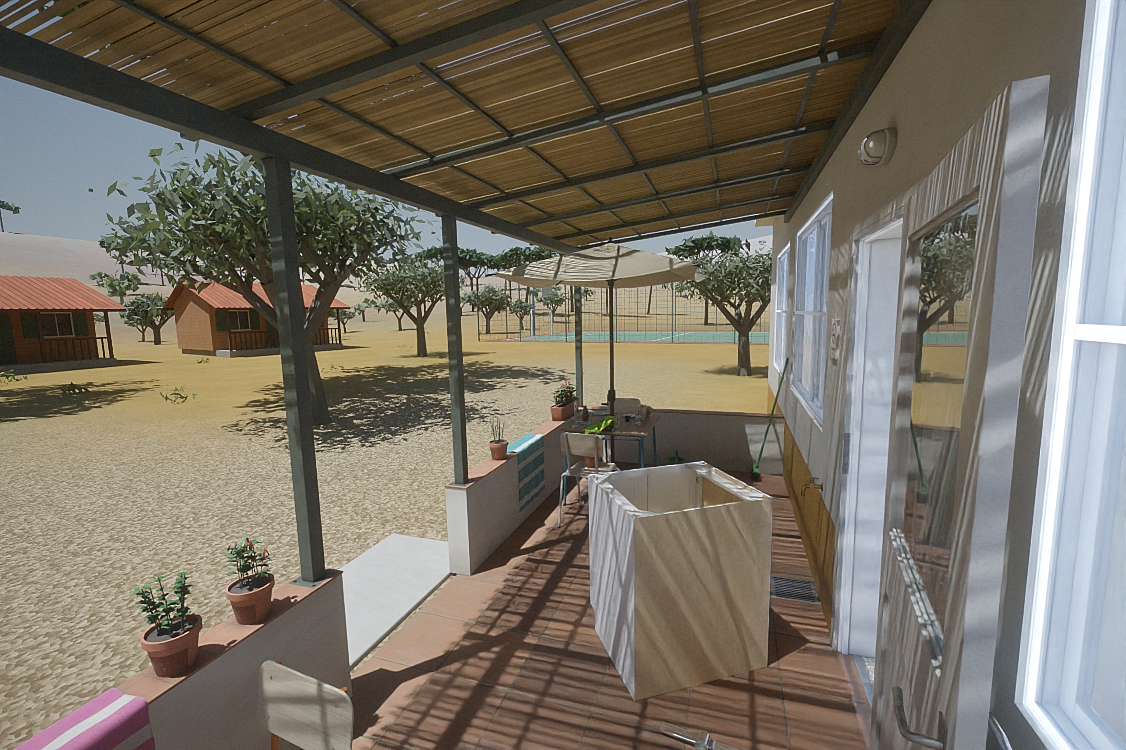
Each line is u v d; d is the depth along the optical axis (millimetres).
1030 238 669
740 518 2287
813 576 3204
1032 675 925
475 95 1968
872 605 2446
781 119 2636
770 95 2313
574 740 2039
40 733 1362
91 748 1346
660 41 1742
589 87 2021
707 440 5419
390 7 1407
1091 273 812
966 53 1214
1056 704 864
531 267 4021
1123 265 772
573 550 3657
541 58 1761
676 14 1600
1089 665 788
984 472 722
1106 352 803
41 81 1274
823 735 2038
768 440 5214
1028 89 652
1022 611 935
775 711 2163
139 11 1277
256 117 1806
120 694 1505
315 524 2131
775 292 6588
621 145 2676
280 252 1959
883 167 1878
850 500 2409
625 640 2300
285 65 1614
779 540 3746
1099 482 775
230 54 1502
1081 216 821
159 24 1335
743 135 2805
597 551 2628
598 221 4675
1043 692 910
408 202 2733
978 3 1159
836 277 2694
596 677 2387
